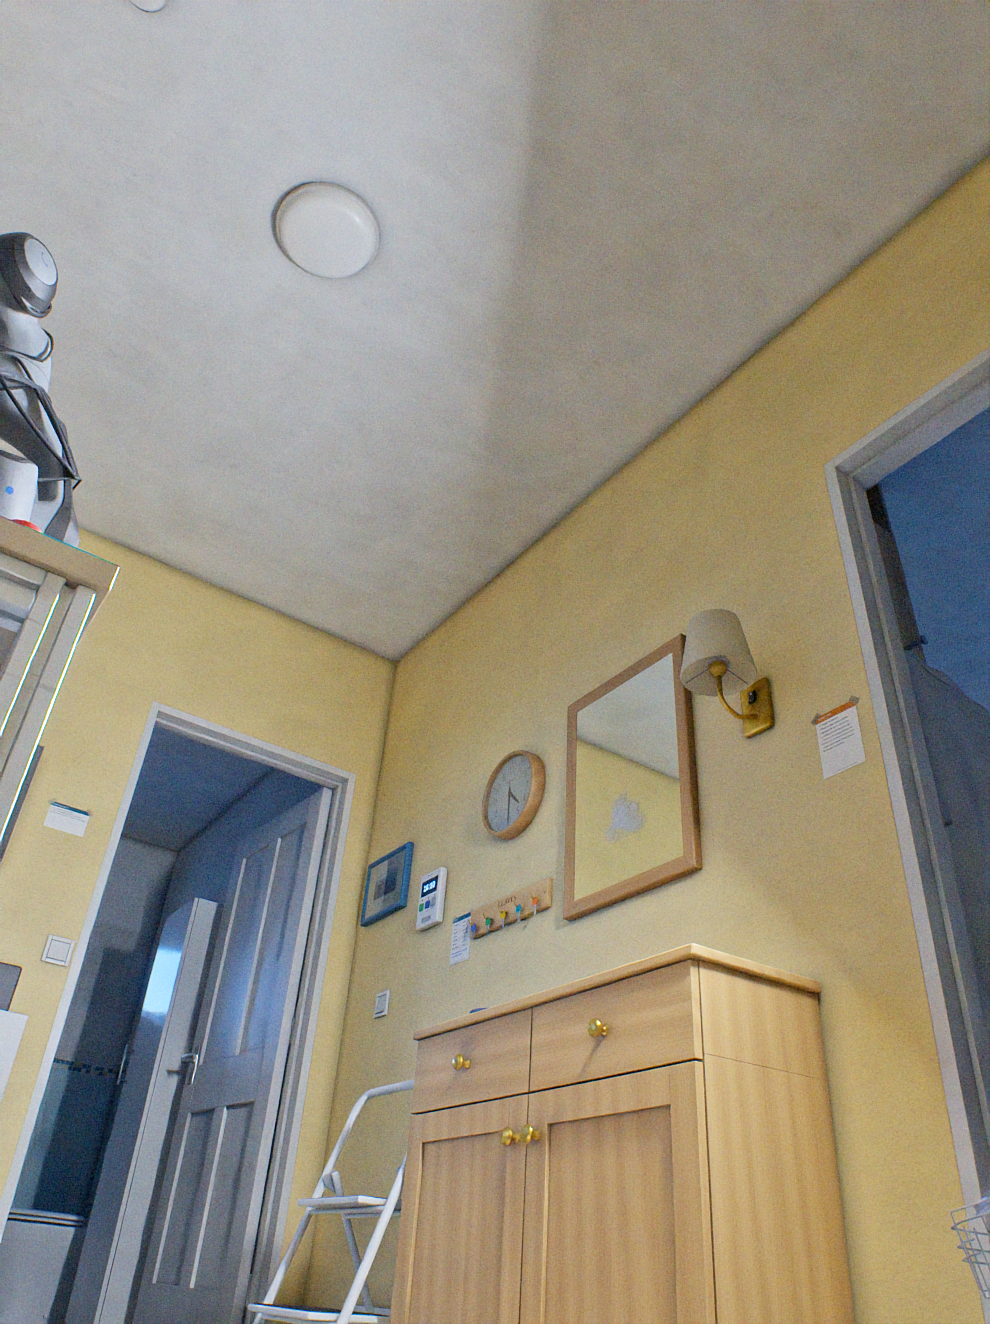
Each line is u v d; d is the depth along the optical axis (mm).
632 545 2921
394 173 2372
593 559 3088
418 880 3227
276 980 3481
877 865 1745
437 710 3634
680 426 2957
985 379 2041
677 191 2371
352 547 3577
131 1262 3421
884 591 2092
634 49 2097
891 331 2292
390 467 3227
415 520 3438
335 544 3568
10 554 822
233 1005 3683
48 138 2326
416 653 4032
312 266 2540
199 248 2571
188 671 3559
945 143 2222
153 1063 3820
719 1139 1439
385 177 2382
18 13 2084
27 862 2905
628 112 2215
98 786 3152
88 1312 3349
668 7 2021
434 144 2305
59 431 1321
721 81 2143
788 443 2467
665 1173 1454
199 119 2276
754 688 2190
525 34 2084
